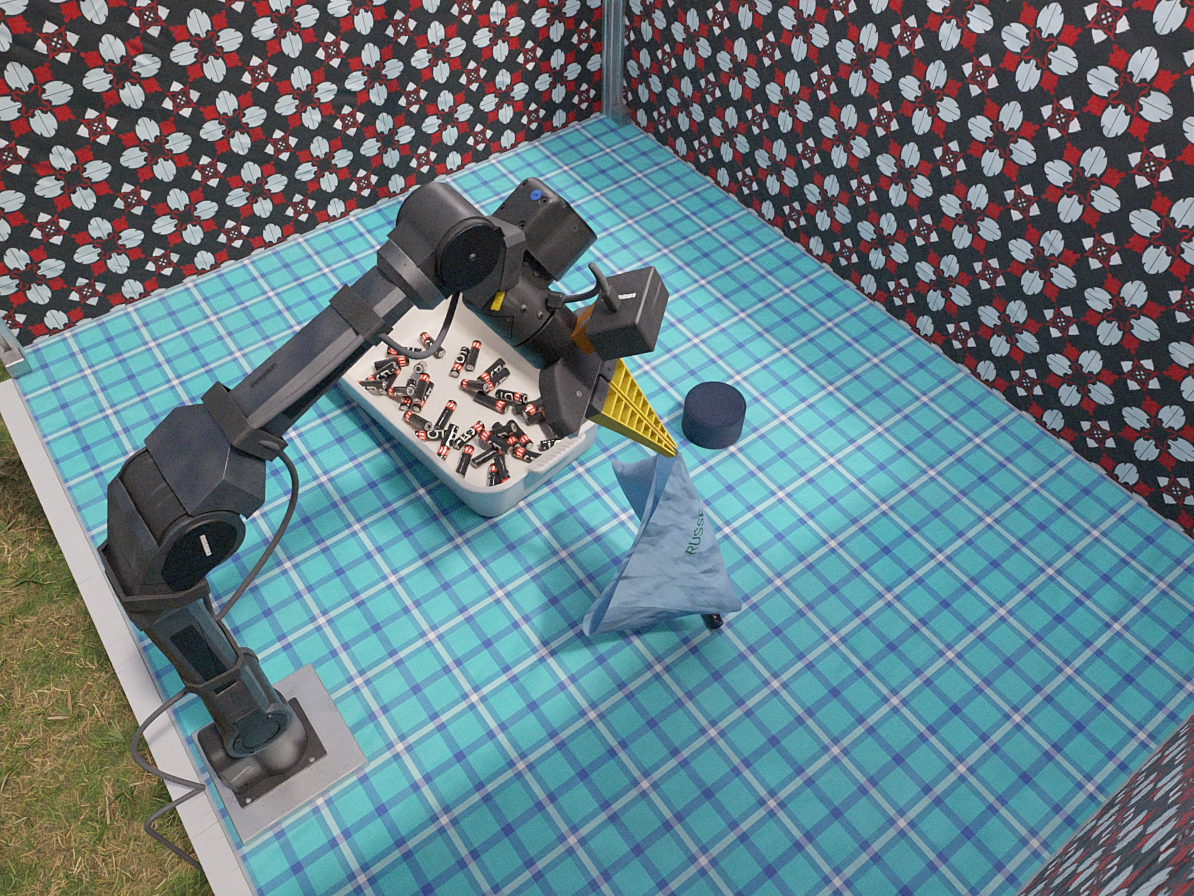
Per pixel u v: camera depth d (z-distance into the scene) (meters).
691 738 0.965
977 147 1.111
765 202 1.483
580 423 0.717
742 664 1.017
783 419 1.241
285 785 0.916
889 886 0.876
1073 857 0.798
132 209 1.276
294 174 1.395
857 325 1.356
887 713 0.984
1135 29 0.900
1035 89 1.014
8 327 1.276
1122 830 0.716
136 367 1.289
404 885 0.873
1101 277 1.058
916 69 1.128
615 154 1.621
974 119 1.095
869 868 0.886
